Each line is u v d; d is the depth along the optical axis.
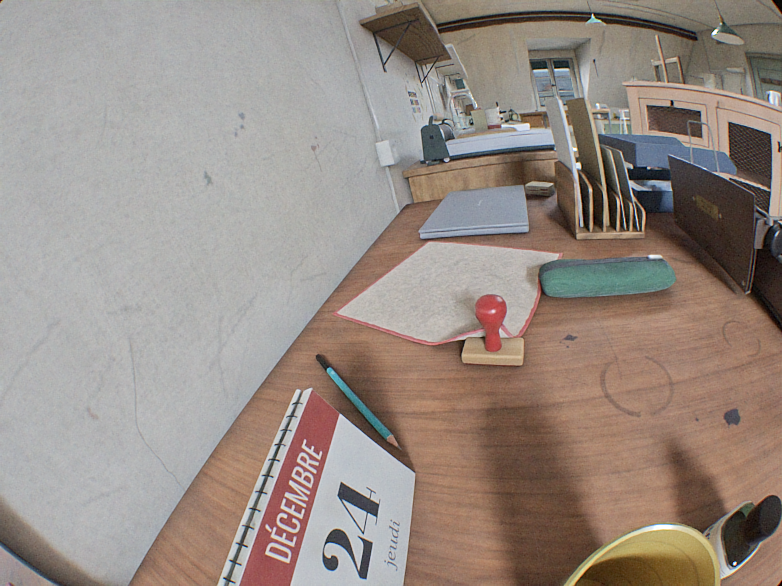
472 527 0.159
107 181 0.179
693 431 0.137
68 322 0.149
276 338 0.403
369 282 0.518
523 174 0.843
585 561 0.057
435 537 0.159
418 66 1.430
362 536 0.133
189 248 0.277
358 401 0.283
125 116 0.182
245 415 0.307
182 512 0.196
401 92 1.047
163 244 0.246
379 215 0.767
